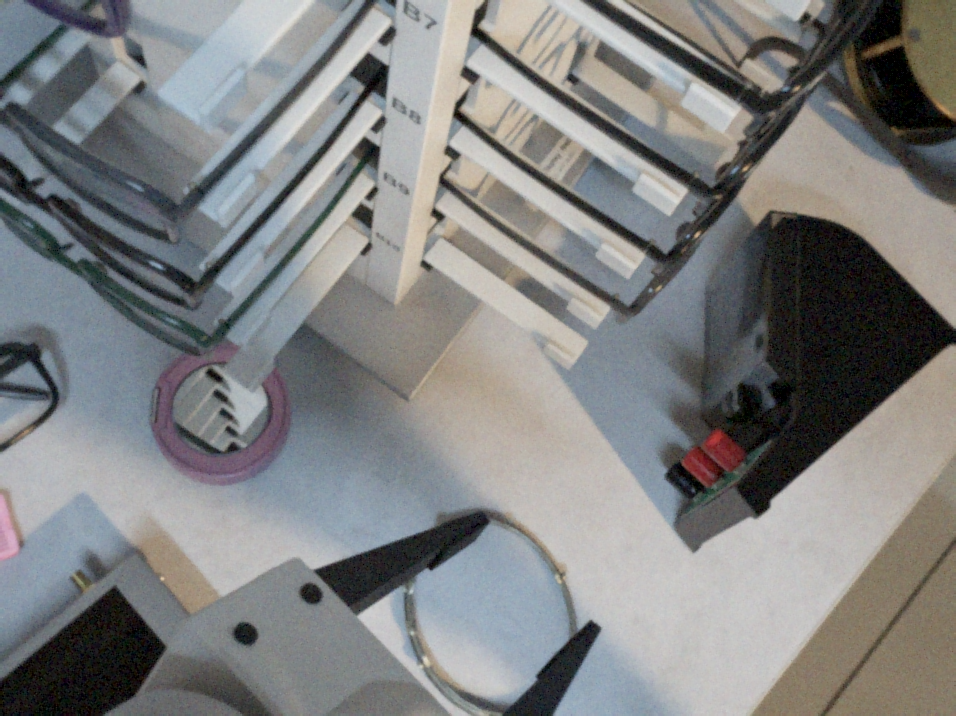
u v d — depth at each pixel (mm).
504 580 596
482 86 473
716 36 709
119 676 532
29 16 656
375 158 634
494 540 602
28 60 491
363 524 596
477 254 624
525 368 631
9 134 634
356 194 499
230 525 587
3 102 491
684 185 417
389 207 515
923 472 642
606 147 420
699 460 569
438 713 243
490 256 625
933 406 654
